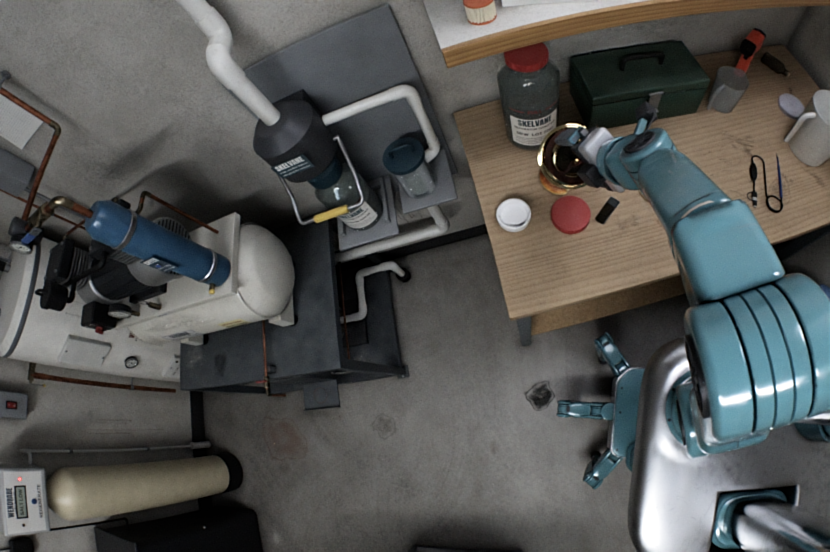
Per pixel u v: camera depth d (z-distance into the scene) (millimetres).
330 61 763
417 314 1791
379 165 1171
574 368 1487
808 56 669
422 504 1478
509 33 502
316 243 1303
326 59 755
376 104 788
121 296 904
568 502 1300
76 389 1260
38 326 867
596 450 1341
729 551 408
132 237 604
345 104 899
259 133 743
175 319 989
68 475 917
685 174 268
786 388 130
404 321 1800
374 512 1523
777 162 661
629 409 1140
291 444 1761
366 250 1449
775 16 646
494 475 1436
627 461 1058
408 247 1835
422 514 1461
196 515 1501
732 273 183
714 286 187
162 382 1780
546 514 1310
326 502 1602
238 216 953
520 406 1505
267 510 1670
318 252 1287
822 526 245
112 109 716
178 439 1749
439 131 1059
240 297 916
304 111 750
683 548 433
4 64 466
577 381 1464
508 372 1571
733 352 152
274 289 992
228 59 575
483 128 954
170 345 1423
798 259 995
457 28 563
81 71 585
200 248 784
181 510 1564
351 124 973
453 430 1557
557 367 1511
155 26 567
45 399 1090
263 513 1670
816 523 259
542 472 1380
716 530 432
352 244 1174
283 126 725
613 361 1238
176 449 1709
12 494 657
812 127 551
